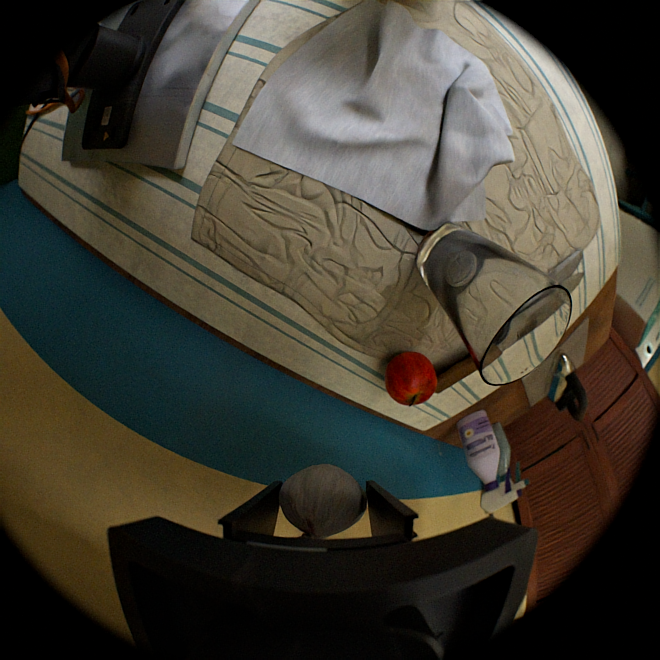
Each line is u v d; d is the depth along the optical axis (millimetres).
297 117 113
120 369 178
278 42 70
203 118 116
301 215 172
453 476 412
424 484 334
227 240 190
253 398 269
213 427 211
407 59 68
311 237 183
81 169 124
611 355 333
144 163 125
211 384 245
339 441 302
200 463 175
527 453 638
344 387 311
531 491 480
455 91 71
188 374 233
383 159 131
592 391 405
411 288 203
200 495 151
